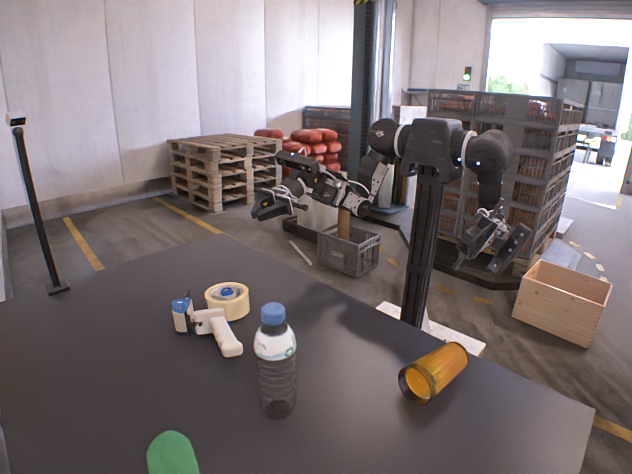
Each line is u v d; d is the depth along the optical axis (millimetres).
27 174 757
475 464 465
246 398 587
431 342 736
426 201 979
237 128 5243
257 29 4957
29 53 3071
